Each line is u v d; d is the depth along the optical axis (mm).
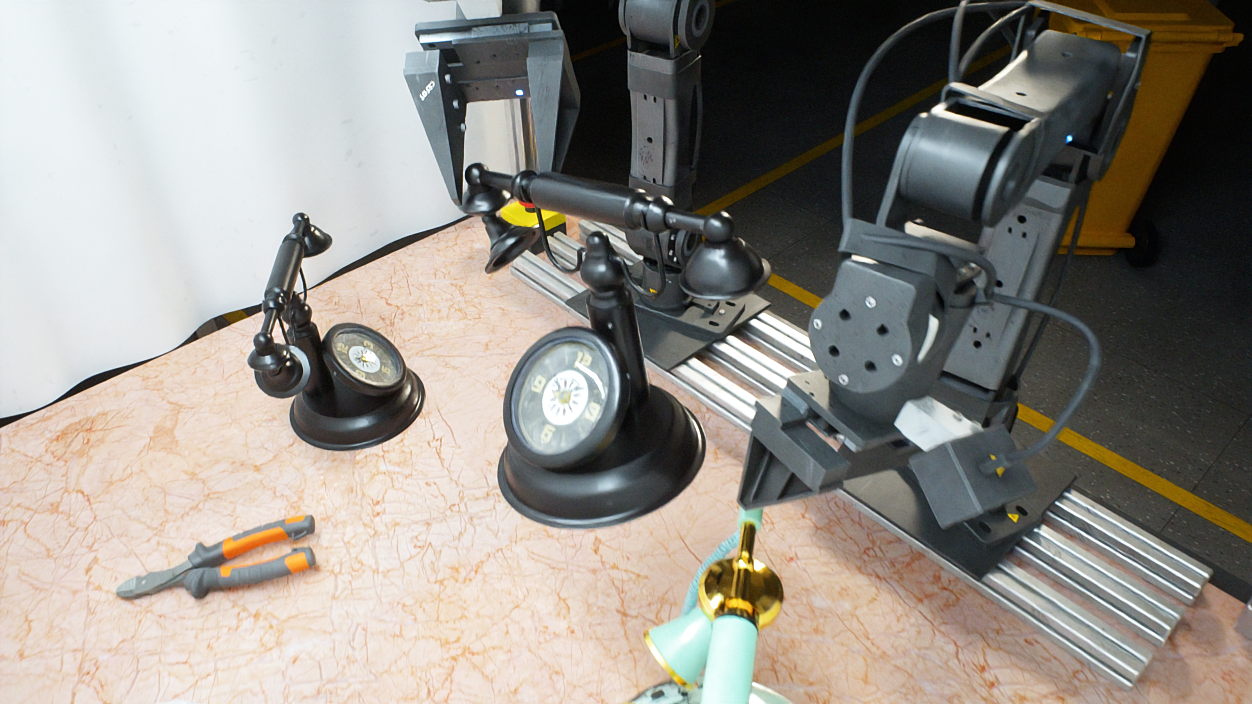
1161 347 2389
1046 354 2374
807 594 888
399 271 1317
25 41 923
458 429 1068
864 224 512
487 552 932
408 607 883
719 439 1050
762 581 665
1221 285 2593
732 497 983
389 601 888
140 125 1057
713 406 1078
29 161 984
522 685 818
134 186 1071
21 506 987
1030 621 852
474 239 1379
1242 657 830
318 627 867
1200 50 2272
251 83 1096
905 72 3741
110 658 845
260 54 1089
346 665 836
